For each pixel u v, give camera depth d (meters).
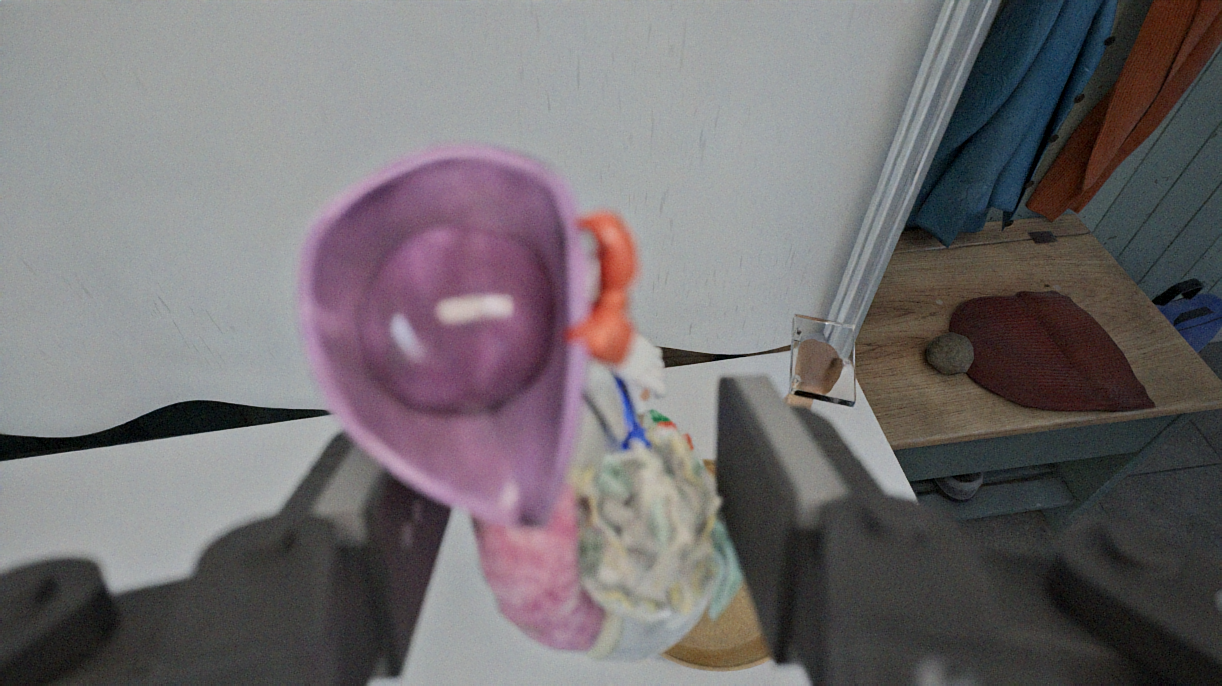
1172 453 1.458
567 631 0.111
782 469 0.078
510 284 0.066
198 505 0.531
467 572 0.496
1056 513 1.337
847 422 0.570
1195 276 1.455
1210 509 1.378
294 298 0.486
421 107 0.419
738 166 0.469
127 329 0.522
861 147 0.474
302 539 0.066
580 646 0.117
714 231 0.513
